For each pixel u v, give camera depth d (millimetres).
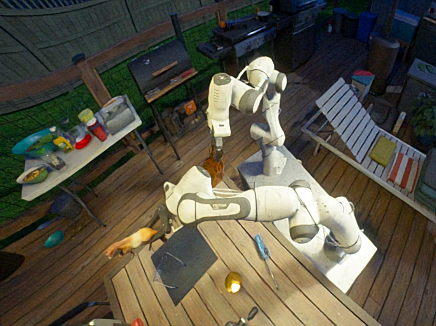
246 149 2396
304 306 833
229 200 603
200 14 2302
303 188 753
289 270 931
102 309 1259
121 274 848
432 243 1694
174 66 1801
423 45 3497
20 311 1244
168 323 748
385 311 1375
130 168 2160
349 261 1136
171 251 951
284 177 1507
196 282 870
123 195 1927
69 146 1323
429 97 2314
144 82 1619
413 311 1357
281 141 1264
